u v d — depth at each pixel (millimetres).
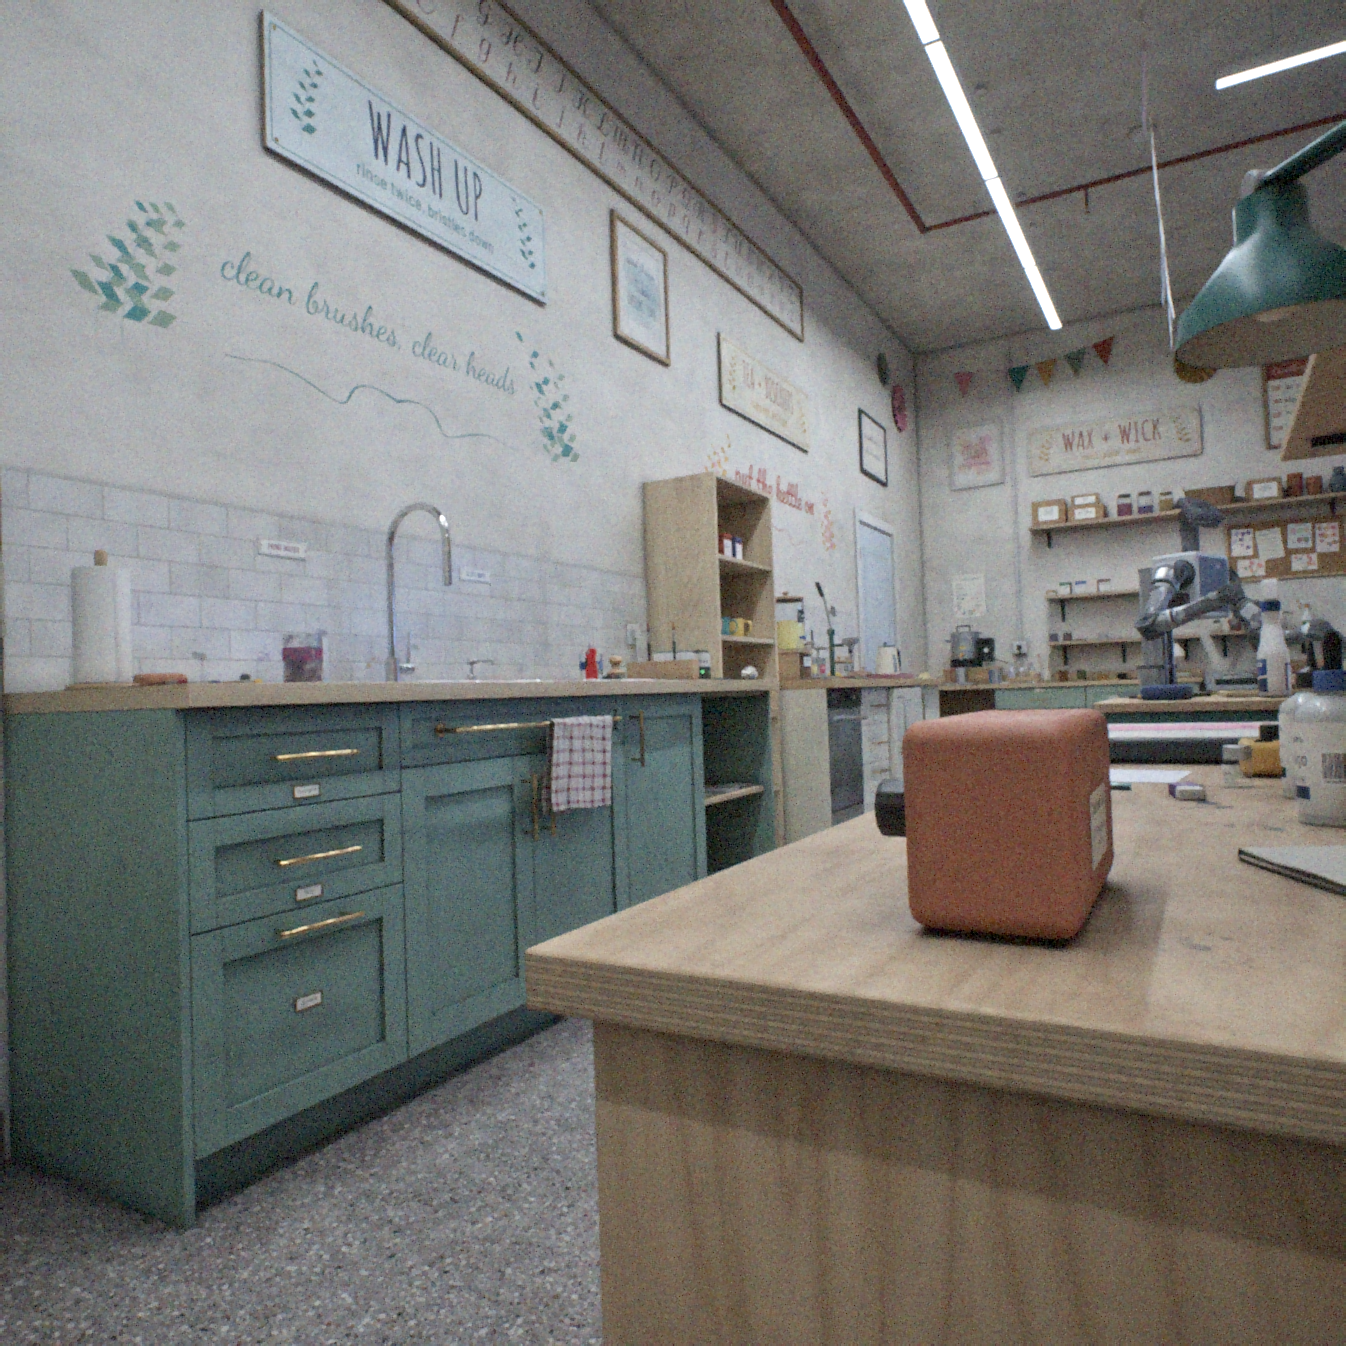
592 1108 1989
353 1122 1961
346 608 2627
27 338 1944
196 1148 1599
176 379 2225
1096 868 454
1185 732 1356
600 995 411
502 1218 1578
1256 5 4010
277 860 1746
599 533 3761
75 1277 1453
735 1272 390
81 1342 1302
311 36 2614
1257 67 3894
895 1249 357
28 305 1949
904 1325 355
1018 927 408
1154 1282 313
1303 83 4551
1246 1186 301
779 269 5492
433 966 2108
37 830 1809
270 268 2466
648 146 4216
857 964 391
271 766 1767
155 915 1621
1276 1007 324
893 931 441
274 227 2482
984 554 7792
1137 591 7014
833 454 6215
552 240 3566
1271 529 6790
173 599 2187
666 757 3046
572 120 3699
